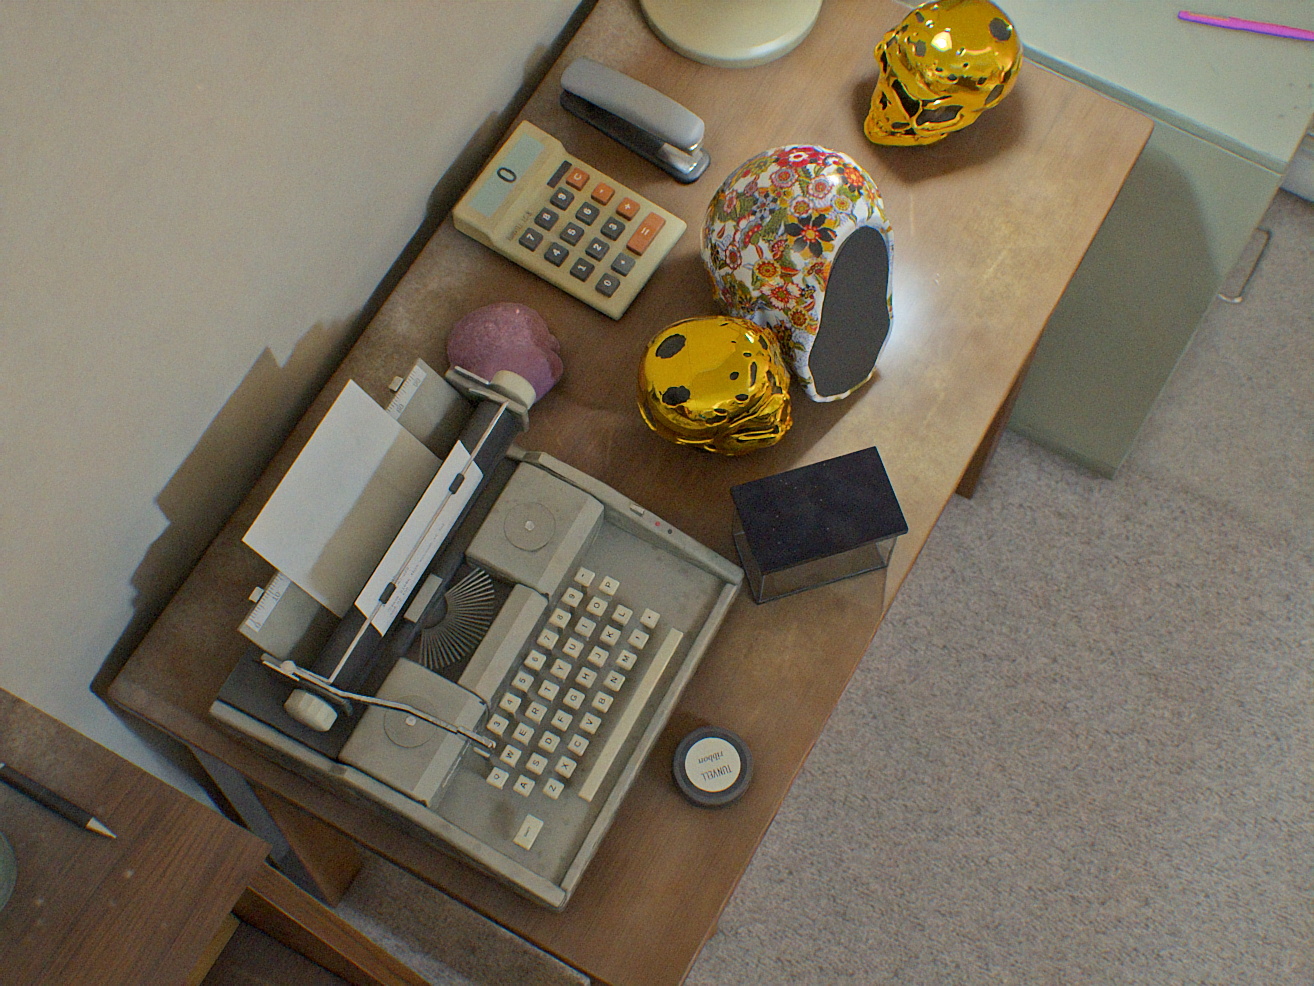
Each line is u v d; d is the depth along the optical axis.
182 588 1.559
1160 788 2.259
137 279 1.299
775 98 1.758
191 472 1.522
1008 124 1.751
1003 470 2.417
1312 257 2.547
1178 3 1.832
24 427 1.258
